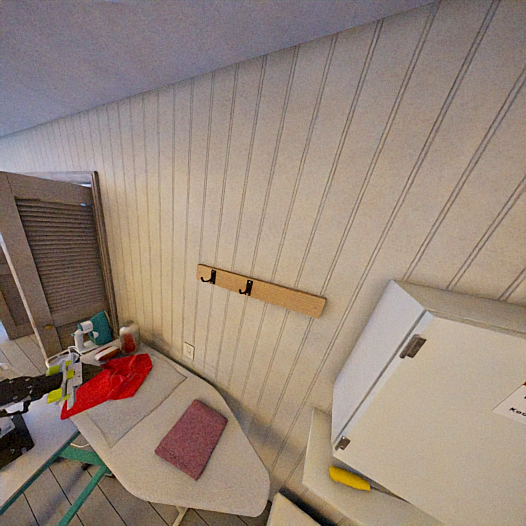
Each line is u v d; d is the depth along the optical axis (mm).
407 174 336
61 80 560
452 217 324
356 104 343
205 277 636
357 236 401
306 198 429
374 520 366
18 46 451
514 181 282
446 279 350
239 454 565
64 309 943
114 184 767
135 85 541
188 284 717
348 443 331
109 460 517
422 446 272
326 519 710
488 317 235
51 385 448
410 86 305
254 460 555
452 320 216
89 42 414
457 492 266
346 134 362
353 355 449
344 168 379
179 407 680
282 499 703
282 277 515
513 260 304
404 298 303
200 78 470
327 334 497
